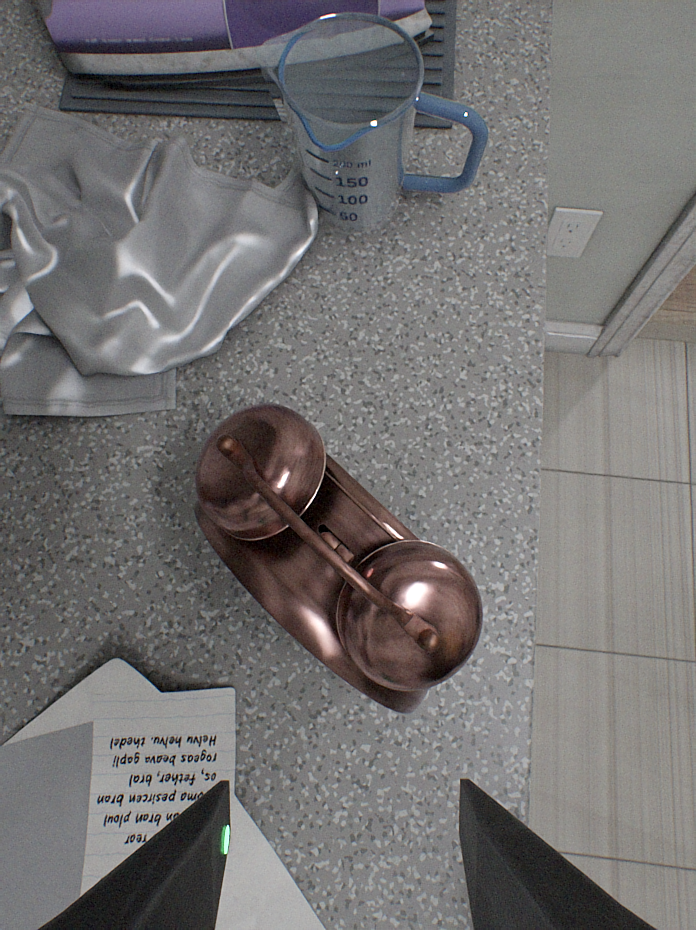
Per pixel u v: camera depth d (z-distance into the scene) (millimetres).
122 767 317
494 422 366
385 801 313
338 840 308
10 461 364
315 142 307
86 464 363
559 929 72
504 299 387
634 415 1325
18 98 436
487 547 346
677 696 1172
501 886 88
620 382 1346
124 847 306
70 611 341
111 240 352
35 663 333
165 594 342
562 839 1112
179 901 85
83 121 428
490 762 317
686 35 684
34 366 368
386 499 355
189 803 311
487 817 98
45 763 319
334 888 303
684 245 989
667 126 797
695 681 1179
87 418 371
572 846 1109
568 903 77
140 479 360
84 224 367
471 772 316
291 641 334
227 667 331
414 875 304
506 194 408
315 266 396
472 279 392
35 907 301
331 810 312
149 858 87
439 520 351
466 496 354
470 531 349
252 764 318
